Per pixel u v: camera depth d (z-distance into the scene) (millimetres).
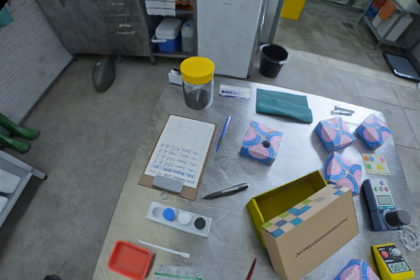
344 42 2440
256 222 445
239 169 534
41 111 1633
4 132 1403
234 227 458
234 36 1462
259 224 428
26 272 990
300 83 1897
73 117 1600
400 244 432
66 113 1623
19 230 1107
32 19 1435
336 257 420
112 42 1724
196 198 491
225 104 647
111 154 1431
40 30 1528
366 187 496
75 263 1040
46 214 1174
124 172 1364
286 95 674
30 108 1603
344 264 411
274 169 536
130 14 1444
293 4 2454
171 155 543
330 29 2612
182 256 421
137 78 1852
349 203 386
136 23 1515
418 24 2221
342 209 380
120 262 404
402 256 399
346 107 671
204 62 539
